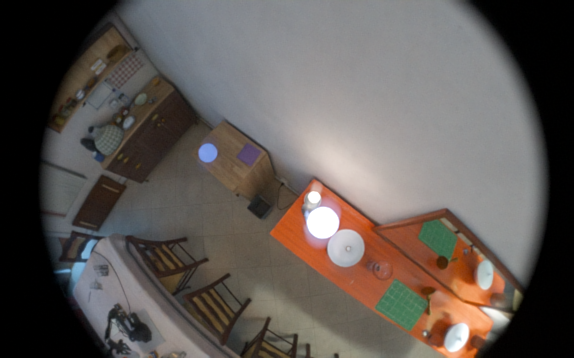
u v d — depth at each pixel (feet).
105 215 7.008
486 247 1.639
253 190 6.075
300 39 1.339
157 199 7.346
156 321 3.923
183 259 6.730
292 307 6.305
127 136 5.237
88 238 4.530
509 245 1.309
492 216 1.296
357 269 3.541
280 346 5.891
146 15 2.408
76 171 4.977
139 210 7.220
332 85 1.593
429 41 0.747
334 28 1.071
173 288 5.087
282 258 6.775
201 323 4.807
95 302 3.924
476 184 1.233
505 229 1.243
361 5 0.816
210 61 2.678
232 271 6.646
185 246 6.863
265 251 6.841
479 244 1.651
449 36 0.646
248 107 3.375
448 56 0.736
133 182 7.555
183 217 7.156
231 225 7.083
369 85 1.320
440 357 5.397
